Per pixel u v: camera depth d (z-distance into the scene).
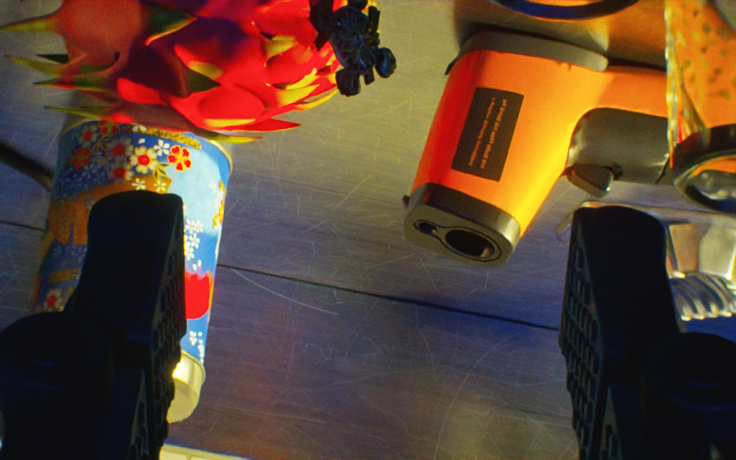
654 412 0.241
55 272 0.811
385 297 1.001
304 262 0.964
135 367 0.248
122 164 0.822
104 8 0.622
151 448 0.256
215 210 0.844
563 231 0.891
